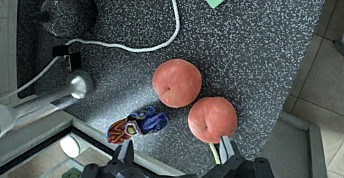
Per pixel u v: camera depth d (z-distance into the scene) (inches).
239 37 16.61
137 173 7.23
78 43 22.42
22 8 21.83
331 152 49.85
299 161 37.83
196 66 18.52
